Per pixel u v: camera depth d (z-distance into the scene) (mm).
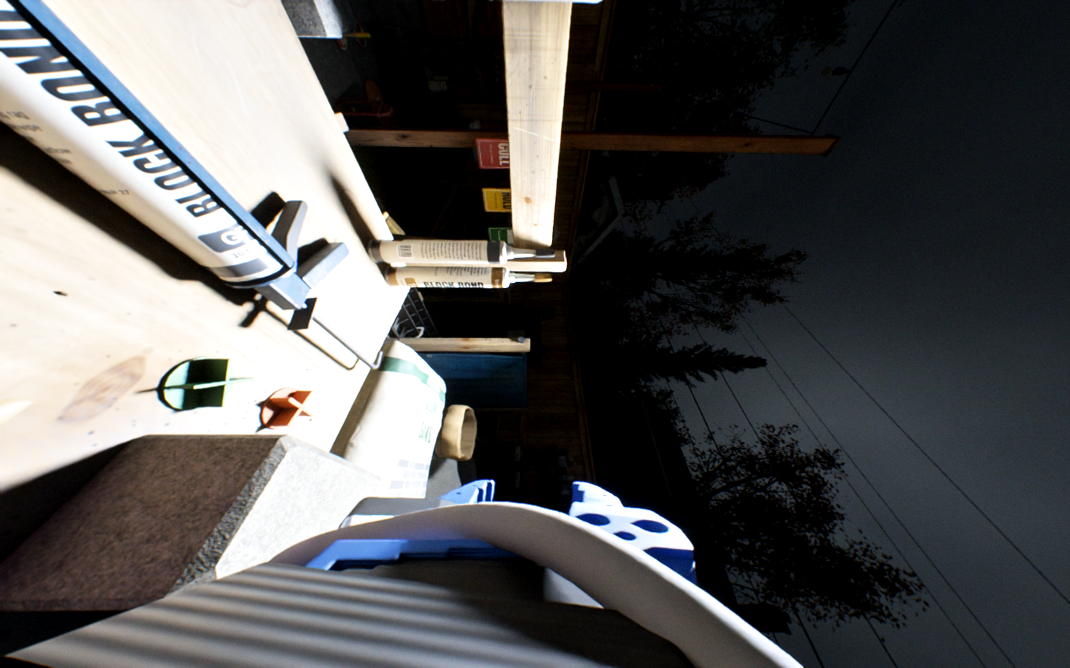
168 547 159
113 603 144
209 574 157
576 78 3725
